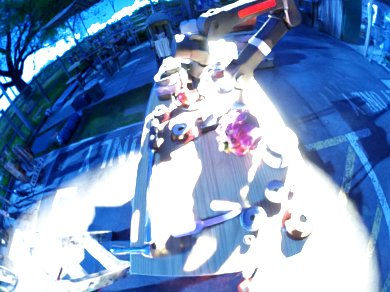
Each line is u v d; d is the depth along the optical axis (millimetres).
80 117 2396
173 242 318
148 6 10559
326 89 1611
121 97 2468
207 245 302
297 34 3148
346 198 850
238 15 306
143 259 300
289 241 265
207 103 588
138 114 2005
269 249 267
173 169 440
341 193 888
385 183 747
